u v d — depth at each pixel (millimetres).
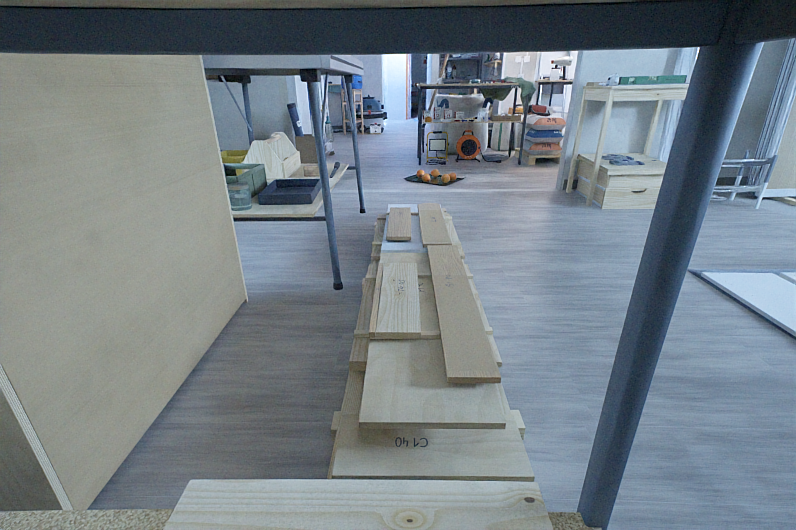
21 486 719
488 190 3193
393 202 2898
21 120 662
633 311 419
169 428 1001
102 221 828
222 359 1248
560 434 971
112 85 861
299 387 1128
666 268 381
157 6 302
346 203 2885
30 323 674
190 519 531
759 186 2615
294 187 1930
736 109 323
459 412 836
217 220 1325
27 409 671
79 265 771
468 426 815
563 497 826
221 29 311
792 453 927
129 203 908
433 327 1128
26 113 670
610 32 307
